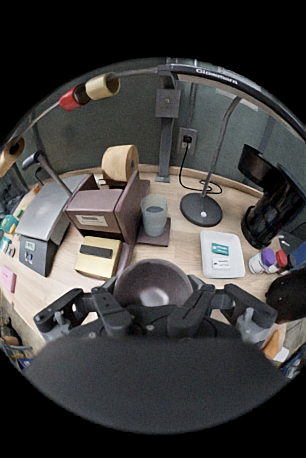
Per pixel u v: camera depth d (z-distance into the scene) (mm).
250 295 66
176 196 454
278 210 220
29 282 266
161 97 162
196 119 290
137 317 58
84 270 240
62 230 338
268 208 254
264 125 176
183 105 238
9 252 261
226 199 471
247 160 244
